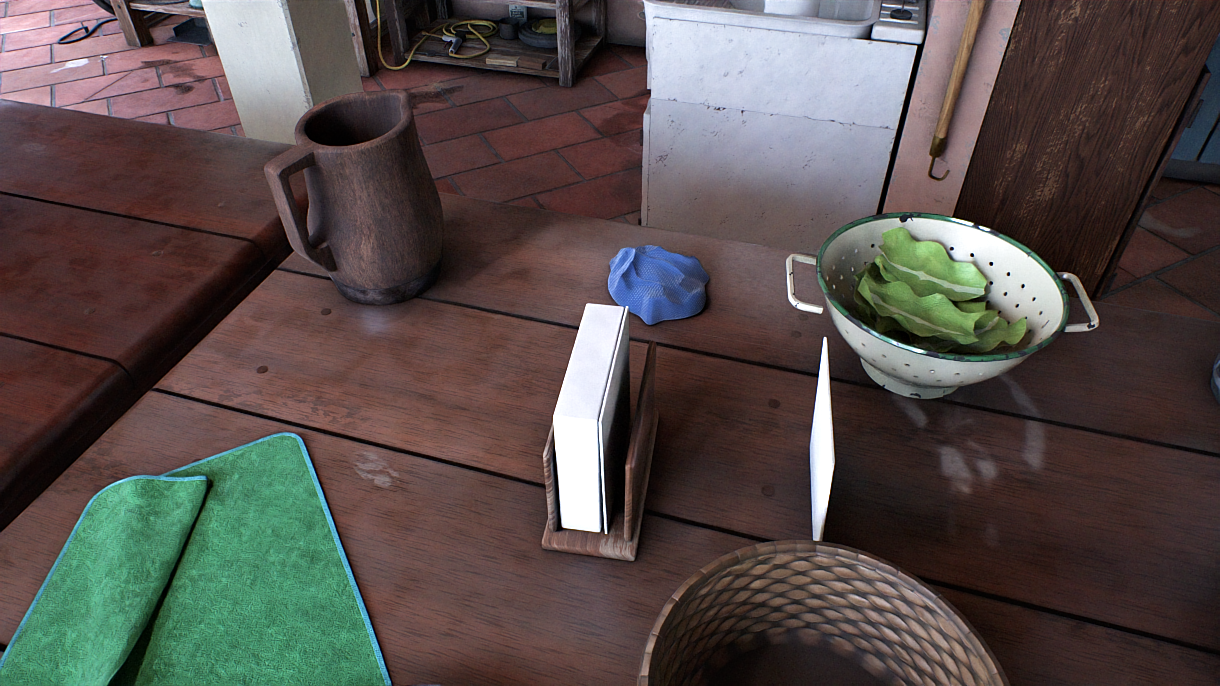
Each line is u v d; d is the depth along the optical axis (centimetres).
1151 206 240.0
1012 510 62.5
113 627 54.1
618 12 325.8
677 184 201.3
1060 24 154.1
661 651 46.6
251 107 164.9
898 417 69.9
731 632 53.0
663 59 181.9
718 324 79.2
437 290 83.5
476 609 56.3
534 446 67.5
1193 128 236.3
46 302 79.9
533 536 60.8
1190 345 76.7
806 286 83.7
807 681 51.7
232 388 72.8
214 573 58.2
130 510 61.5
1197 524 61.4
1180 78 153.8
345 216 74.4
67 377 71.7
